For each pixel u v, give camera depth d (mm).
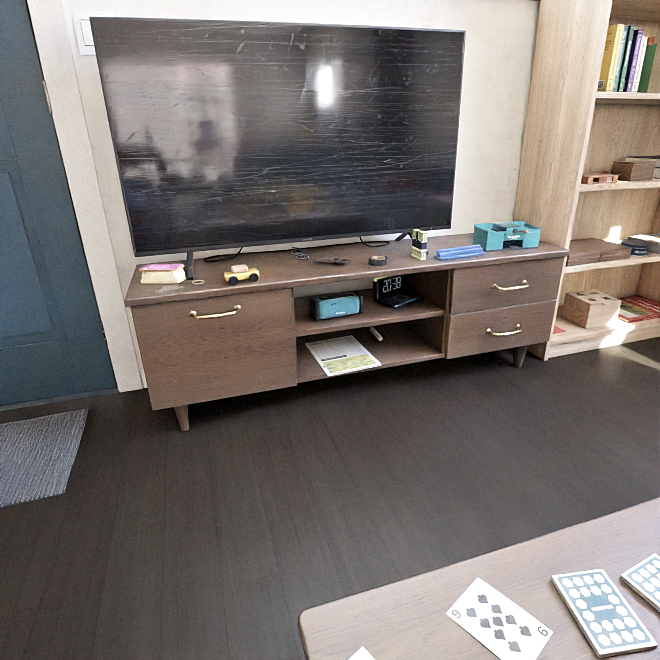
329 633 460
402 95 1453
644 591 483
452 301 1556
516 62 1718
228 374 1411
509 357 1931
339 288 1862
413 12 1544
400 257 1561
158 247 1411
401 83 1438
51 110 1341
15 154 1365
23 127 1346
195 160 1348
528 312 1676
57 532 1119
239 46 1269
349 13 1488
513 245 1662
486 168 1851
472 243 1696
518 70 1732
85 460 1373
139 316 1261
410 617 473
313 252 1655
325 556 1042
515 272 1588
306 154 1436
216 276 1403
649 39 1638
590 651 435
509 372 1812
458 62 1465
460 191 1856
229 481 1278
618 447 1368
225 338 1362
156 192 1350
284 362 1453
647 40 1652
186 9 1354
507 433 1449
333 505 1187
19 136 1351
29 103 1328
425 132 1522
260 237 1494
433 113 1506
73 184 1429
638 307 2154
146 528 1128
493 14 1624
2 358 1578
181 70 1250
